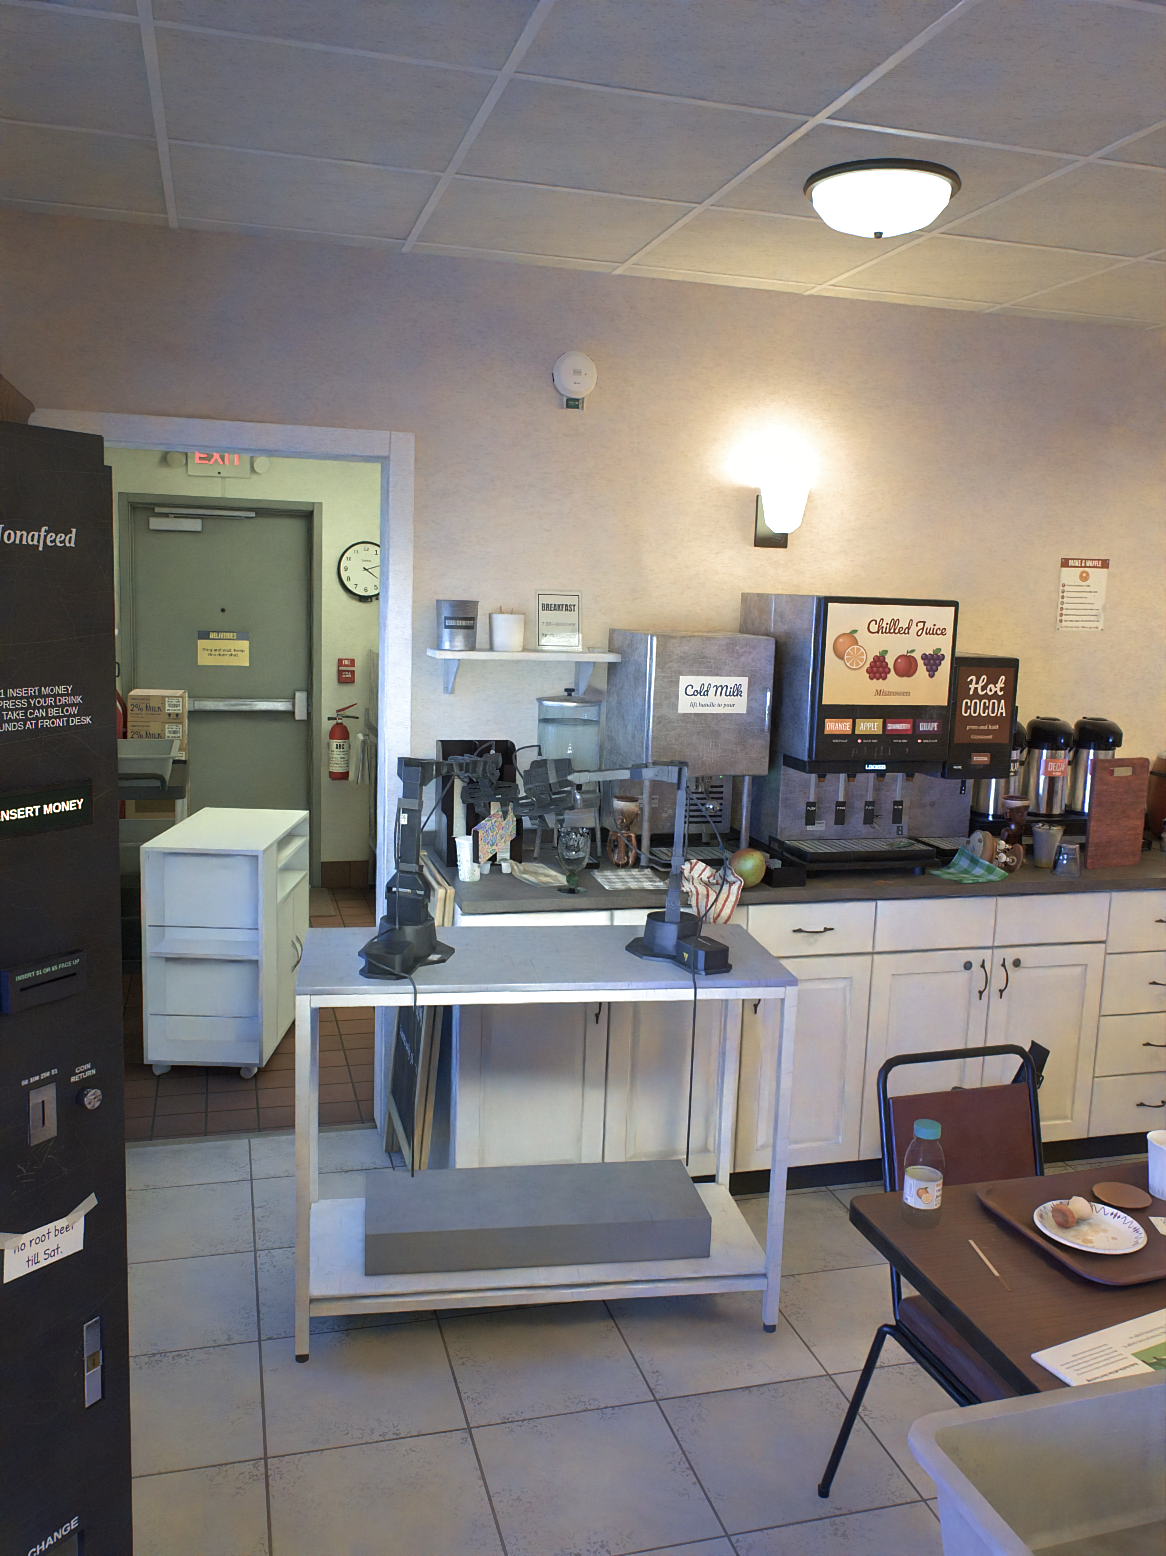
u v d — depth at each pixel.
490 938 3.078
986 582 4.219
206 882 4.413
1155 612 4.414
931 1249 1.885
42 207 3.257
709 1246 2.991
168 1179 3.608
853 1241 3.396
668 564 3.913
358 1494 2.394
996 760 3.755
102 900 1.400
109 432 3.419
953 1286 1.785
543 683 3.863
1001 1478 1.233
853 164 2.694
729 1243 3.065
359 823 7.047
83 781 1.359
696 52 2.180
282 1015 4.581
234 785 6.940
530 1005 3.294
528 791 2.987
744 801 3.667
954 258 3.439
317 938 3.026
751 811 3.870
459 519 3.721
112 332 3.399
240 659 6.849
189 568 6.710
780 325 3.895
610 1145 3.416
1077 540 4.288
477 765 3.174
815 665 3.449
